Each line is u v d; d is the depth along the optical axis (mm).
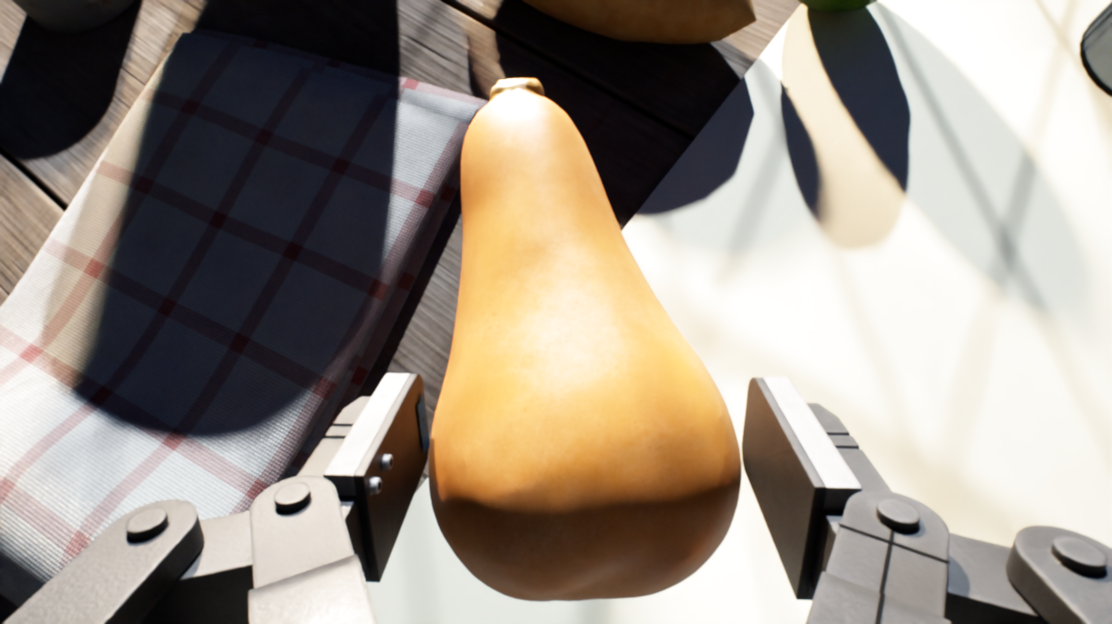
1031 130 277
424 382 280
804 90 299
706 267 277
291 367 276
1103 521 225
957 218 269
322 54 350
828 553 88
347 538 81
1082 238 259
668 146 302
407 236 290
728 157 293
